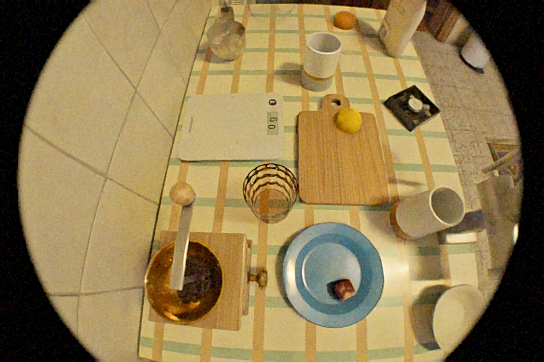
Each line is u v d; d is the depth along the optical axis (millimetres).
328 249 375
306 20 619
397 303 345
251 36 594
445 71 1540
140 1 308
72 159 220
